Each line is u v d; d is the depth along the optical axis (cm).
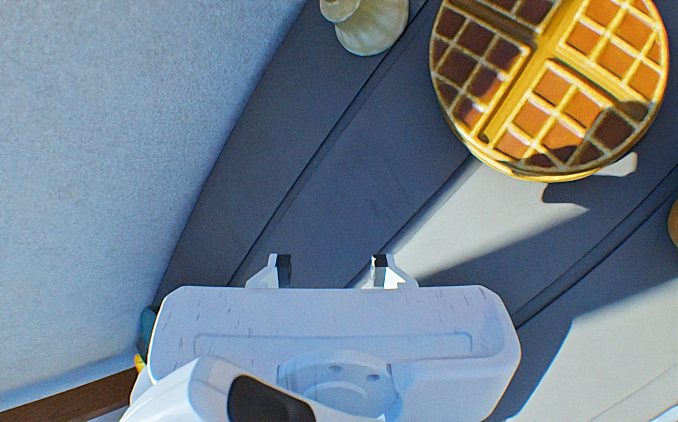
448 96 26.2
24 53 24.0
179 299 20.1
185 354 16.8
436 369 15.4
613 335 23.9
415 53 31.1
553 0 20.5
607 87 19.9
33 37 23.6
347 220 37.5
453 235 31.2
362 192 36.1
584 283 25.1
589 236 24.6
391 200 34.4
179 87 39.8
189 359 16.6
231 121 50.1
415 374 15.4
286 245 42.9
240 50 41.3
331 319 19.5
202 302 20.1
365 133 35.1
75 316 58.5
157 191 50.7
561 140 22.1
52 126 31.5
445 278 32.1
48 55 25.9
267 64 45.9
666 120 20.1
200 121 46.2
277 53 41.0
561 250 26.0
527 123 23.2
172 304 19.7
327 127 37.6
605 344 24.3
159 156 45.9
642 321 22.4
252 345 18.0
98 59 30.1
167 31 33.1
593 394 24.9
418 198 32.8
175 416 8.5
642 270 22.3
